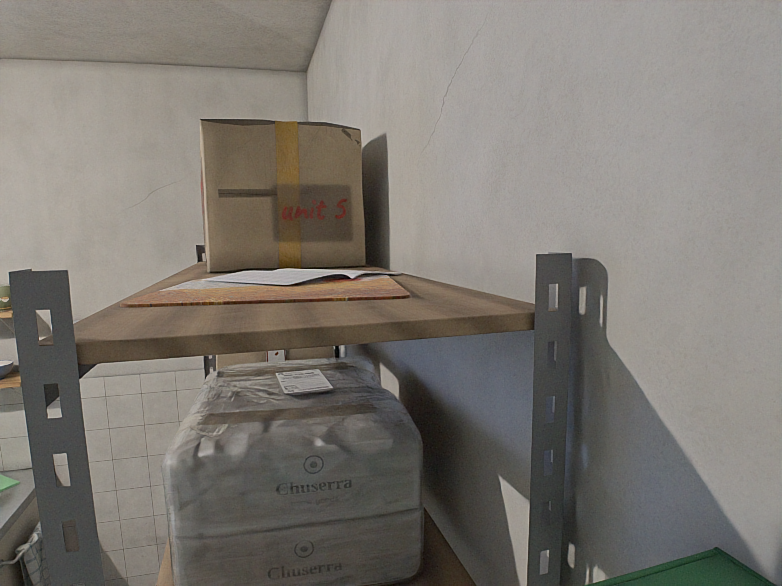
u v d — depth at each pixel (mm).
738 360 294
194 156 2133
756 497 285
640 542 379
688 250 326
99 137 2022
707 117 305
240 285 664
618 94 380
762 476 281
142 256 2121
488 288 613
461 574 651
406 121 887
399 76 912
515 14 516
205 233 952
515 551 576
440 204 751
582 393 444
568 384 463
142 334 350
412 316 408
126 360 335
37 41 1743
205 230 949
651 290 359
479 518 670
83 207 2035
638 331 374
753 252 281
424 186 815
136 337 339
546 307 416
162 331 360
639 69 357
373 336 381
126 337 340
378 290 573
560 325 422
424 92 791
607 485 415
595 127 408
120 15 1575
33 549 1725
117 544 2217
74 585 2183
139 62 2016
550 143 471
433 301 496
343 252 1023
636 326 376
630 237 377
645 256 363
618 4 372
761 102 270
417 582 637
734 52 284
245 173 940
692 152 318
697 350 323
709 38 299
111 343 330
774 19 259
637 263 372
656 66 342
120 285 2110
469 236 658
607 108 393
